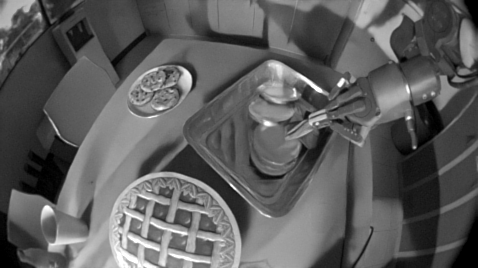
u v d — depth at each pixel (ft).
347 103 0.653
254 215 0.870
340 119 0.724
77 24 2.629
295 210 0.874
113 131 1.175
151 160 1.052
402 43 0.368
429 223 1.046
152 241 0.598
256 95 1.358
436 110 2.176
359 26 3.330
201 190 0.796
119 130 1.182
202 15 5.424
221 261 0.587
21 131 1.814
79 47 2.905
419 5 1.349
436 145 1.633
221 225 0.691
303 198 0.912
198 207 0.729
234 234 0.678
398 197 2.665
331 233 0.762
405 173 2.690
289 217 0.852
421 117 2.312
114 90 2.423
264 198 0.925
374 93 0.466
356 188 0.909
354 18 3.367
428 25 0.166
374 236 2.263
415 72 0.300
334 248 0.699
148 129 1.189
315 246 0.729
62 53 2.968
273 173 0.937
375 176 3.142
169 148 1.106
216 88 1.414
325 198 0.898
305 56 5.796
